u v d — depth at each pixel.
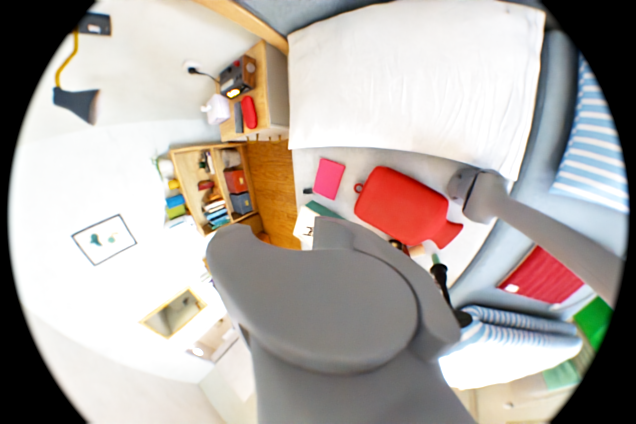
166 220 1.007
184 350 1.108
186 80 0.421
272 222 1.753
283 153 1.190
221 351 1.737
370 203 0.378
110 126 0.421
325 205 0.538
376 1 0.140
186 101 0.625
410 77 0.174
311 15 0.199
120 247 0.632
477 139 0.175
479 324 0.271
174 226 0.943
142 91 0.334
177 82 0.405
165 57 0.231
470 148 0.192
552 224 0.061
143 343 0.692
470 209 0.210
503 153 0.158
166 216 1.003
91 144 0.338
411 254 0.386
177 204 0.951
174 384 0.807
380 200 0.359
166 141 0.854
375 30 0.152
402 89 0.193
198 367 1.258
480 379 0.297
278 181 1.376
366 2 0.148
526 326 0.186
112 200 0.559
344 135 0.320
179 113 0.761
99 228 0.477
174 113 0.727
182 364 1.046
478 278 0.326
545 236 0.067
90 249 0.411
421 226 0.326
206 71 0.413
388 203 0.350
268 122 0.465
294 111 0.355
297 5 0.165
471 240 0.309
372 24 0.148
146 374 0.586
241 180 1.479
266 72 0.374
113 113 0.338
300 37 0.244
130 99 0.332
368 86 0.219
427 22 0.103
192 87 0.500
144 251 0.831
